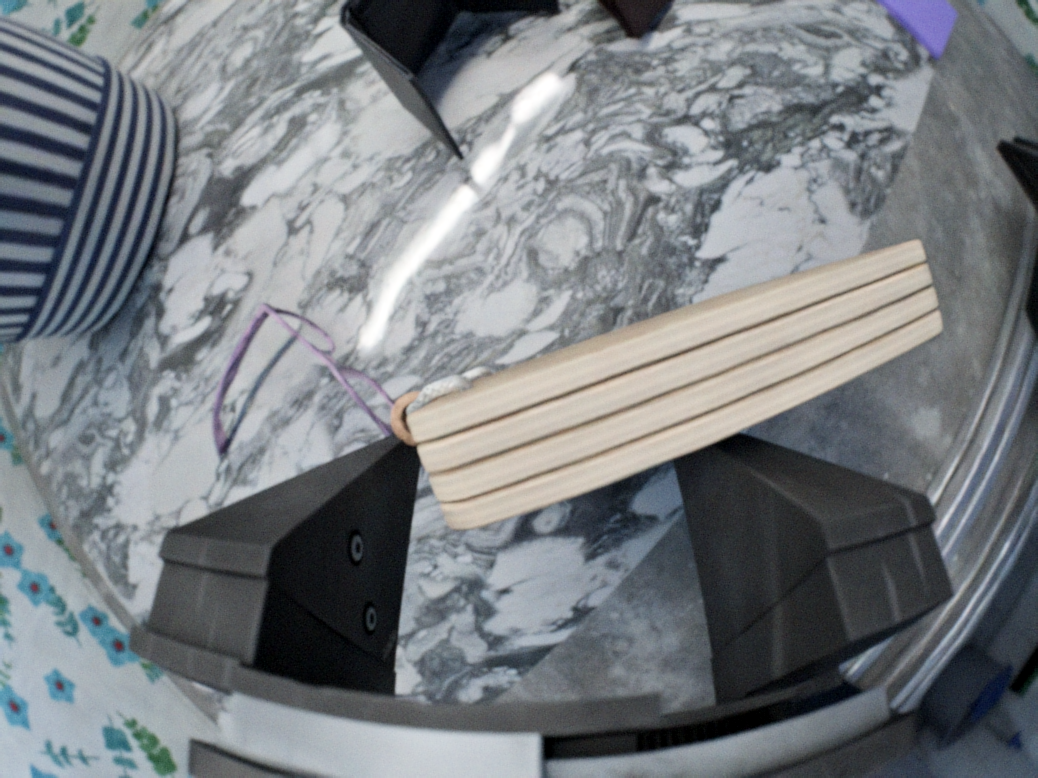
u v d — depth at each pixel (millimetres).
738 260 268
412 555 303
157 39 297
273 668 55
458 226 283
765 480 78
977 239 240
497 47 270
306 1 279
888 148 245
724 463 100
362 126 283
